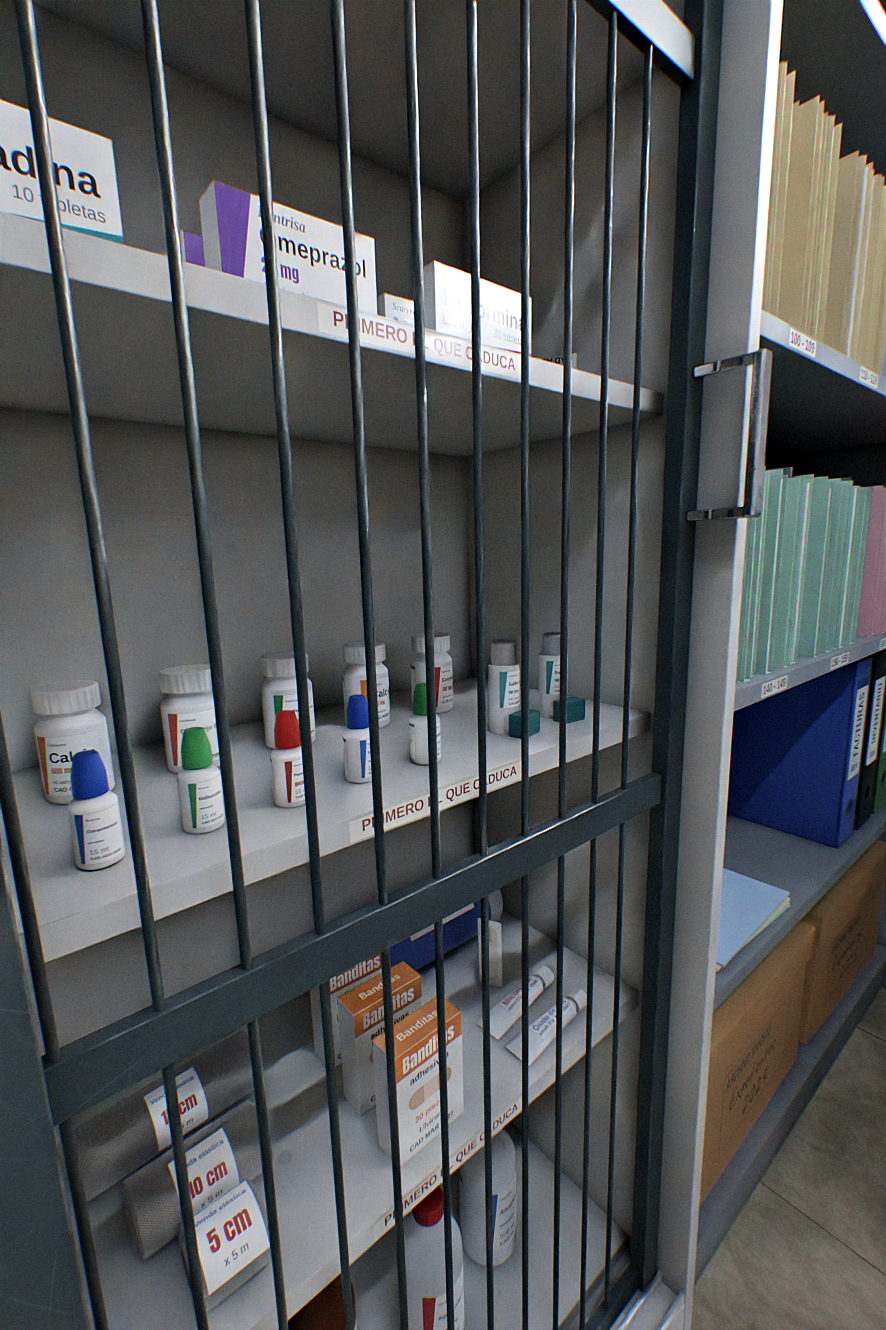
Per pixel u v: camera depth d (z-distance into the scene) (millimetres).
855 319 726
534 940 772
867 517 848
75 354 237
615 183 563
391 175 647
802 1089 969
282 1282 364
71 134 280
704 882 597
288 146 573
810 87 702
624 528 608
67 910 294
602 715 610
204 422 531
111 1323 396
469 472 768
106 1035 279
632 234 558
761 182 474
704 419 531
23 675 492
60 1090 266
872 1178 917
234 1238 403
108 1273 424
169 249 254
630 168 550
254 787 445
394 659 734
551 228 623
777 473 705
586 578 653
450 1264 469
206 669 475
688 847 605
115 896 305
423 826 801
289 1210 461
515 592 737
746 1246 833
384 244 652
